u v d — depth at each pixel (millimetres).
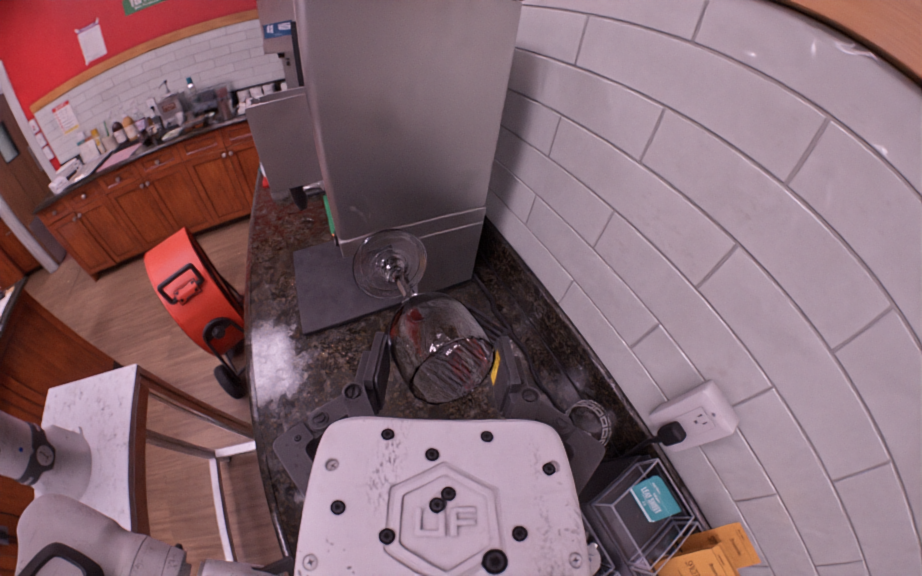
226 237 1937
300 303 575
